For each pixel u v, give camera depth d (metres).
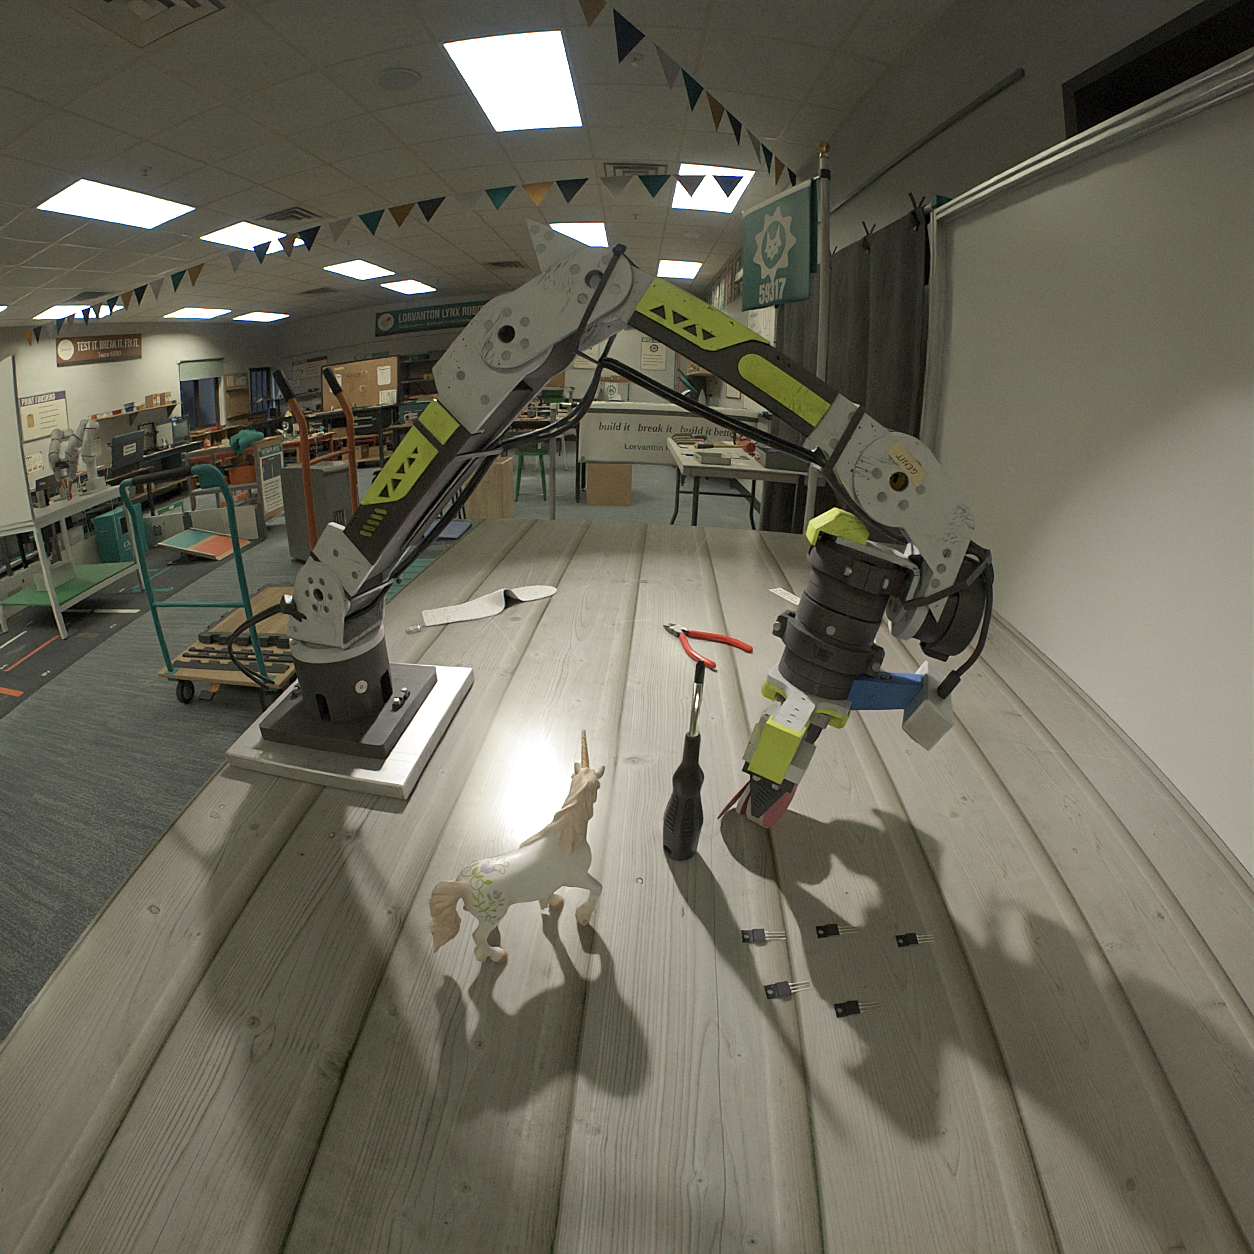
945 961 0.289
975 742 0.518
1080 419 0.597
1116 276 0.444
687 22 1.336
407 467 0.353
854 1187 0.164
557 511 4.618
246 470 3.828
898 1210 0.148
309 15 0.957
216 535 3.757
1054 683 0.638
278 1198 0.133
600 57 1.652
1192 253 0.303
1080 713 0.565
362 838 0.379
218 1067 0.187
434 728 0.491
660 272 7.136
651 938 0.323
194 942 0.257
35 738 1.362
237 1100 0.173
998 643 0.751
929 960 0.292
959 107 1.110
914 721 0.312
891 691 0.346
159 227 2.452
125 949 0.230
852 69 1.513
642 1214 0.161
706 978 0.295
